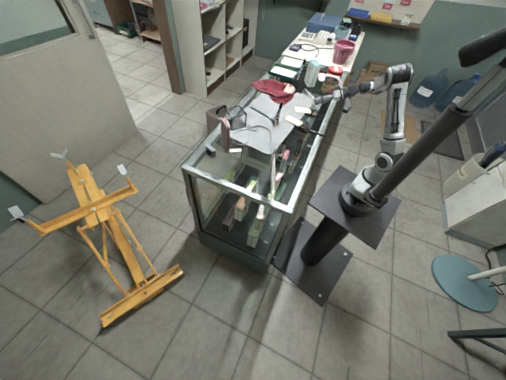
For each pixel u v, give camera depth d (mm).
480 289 1592
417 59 2911
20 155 1529
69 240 1651
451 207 1892
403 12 2658
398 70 726
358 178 922
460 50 499
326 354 1336
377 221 1017
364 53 3091
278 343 1351
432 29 2677
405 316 1489
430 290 1601
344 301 1516
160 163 2159
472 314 1531
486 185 1658
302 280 1566
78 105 1735
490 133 2408
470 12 2489
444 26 2625
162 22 2274
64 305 1407
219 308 1443
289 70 1525
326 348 1353
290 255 1670
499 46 455
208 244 1549
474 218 1676
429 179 2256
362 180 917
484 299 1563
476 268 1699
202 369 1259
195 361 1277
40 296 1431
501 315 1544
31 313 1377
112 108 2008
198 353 1299
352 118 2815
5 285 1461
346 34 1864
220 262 1622
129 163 2135
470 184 1802
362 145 2510
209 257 1639
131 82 2996
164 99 2807
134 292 1353
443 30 2649
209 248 1680
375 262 1695
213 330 1369
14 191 1623
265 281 1562
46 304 1406
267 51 3615
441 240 1847
